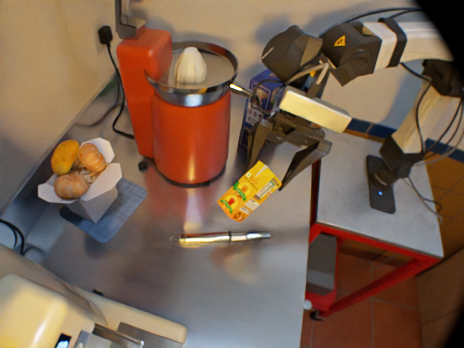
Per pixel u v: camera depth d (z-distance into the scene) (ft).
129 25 1.441
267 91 1.792
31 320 0.543
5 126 1.495
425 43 1.099
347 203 2.178
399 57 1.159
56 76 1.800
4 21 1.268
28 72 1.550
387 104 2.441
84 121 2.200
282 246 1.800
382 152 2.033
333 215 2.112
